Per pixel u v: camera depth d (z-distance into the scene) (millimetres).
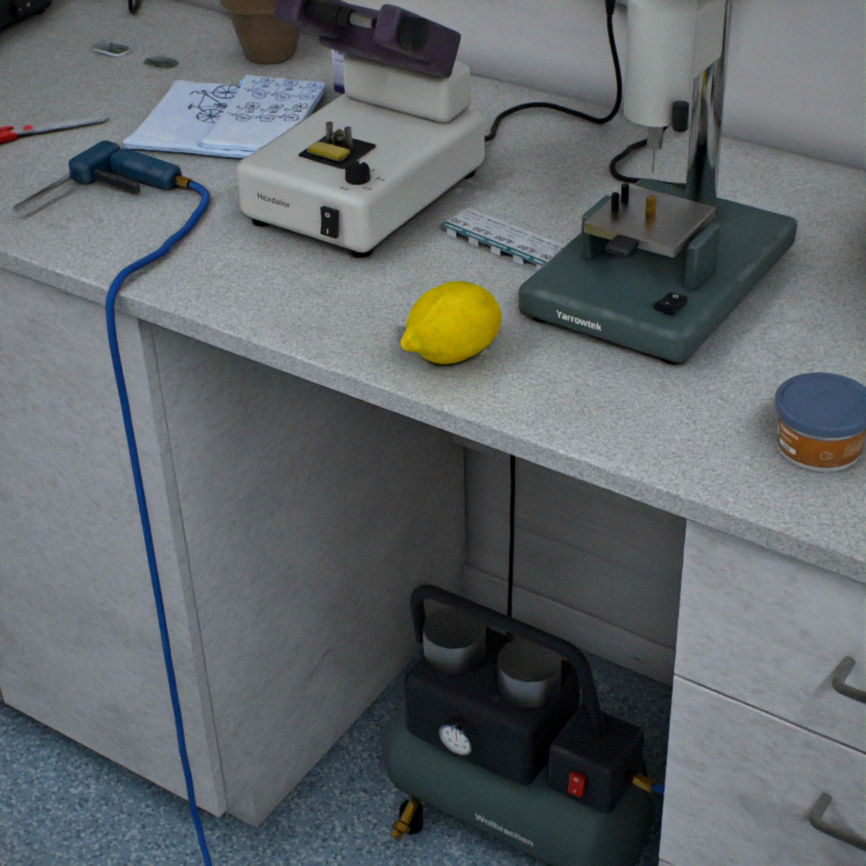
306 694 2248
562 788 2032
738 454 1413
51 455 1919
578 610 2483
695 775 1573
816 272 1647
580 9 1925
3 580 2145
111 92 2040
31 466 1957
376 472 2219
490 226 1724
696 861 1642
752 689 1468
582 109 1960
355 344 1568
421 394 1499
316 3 1670
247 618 2054
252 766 2183
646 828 2081
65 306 1748
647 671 2457
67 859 2223
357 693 2388
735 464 1402
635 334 1519
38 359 1829
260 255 1708
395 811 2272
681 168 1833
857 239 1697
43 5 2237
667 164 1842
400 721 2172
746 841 1582
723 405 1471
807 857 1545
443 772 2128
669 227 1541
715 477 1388
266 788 2244
